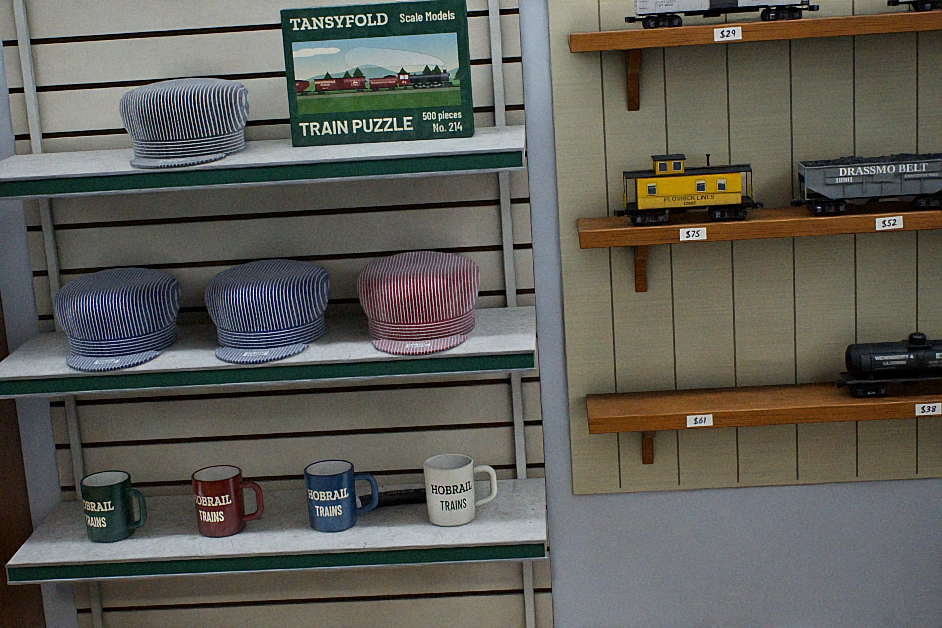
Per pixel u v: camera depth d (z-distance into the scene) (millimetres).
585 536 2724
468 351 2344
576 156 2559
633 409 2548
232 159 2343
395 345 2383
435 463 2520
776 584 2731
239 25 2529
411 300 2379
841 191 2439
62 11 2534
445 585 2740
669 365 2635
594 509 2712
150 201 2601
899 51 2500
